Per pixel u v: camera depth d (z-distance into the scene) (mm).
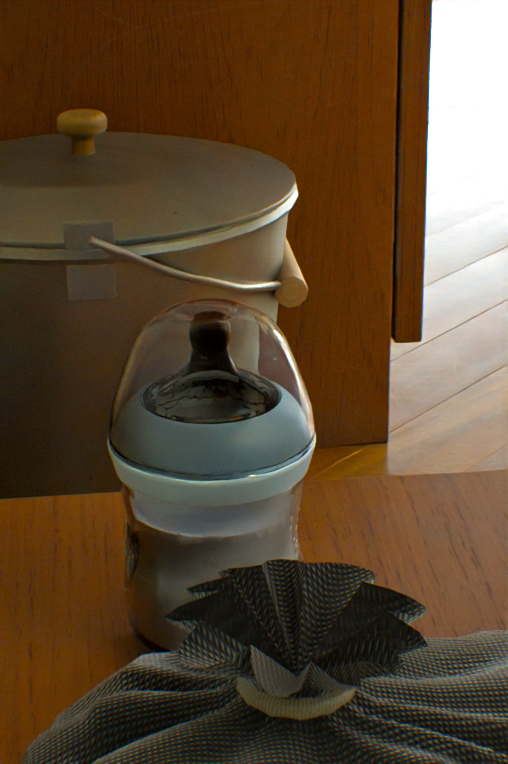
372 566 667
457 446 1152
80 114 869
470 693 441
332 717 423
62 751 435
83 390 823
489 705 439
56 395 825
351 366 1131
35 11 1016
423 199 1092
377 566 667
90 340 810
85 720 439
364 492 728
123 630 624
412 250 1105
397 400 1226
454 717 429
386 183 1084
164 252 794
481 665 463
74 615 634
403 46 1052
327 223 1089
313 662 435
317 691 419
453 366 1286
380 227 1095
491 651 468
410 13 1044
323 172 1076
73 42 1026
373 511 712
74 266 789
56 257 785
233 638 434
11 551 682
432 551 678
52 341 810
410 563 669
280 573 456
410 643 420
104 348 813
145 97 1044
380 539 688
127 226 803
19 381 825
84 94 1039
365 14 1040
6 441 845
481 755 416
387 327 1123
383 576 660
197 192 838
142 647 613
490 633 482
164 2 1023
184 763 412
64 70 1032
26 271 794
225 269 826
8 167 861
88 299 796
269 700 421
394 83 1059
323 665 427
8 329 812
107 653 609
